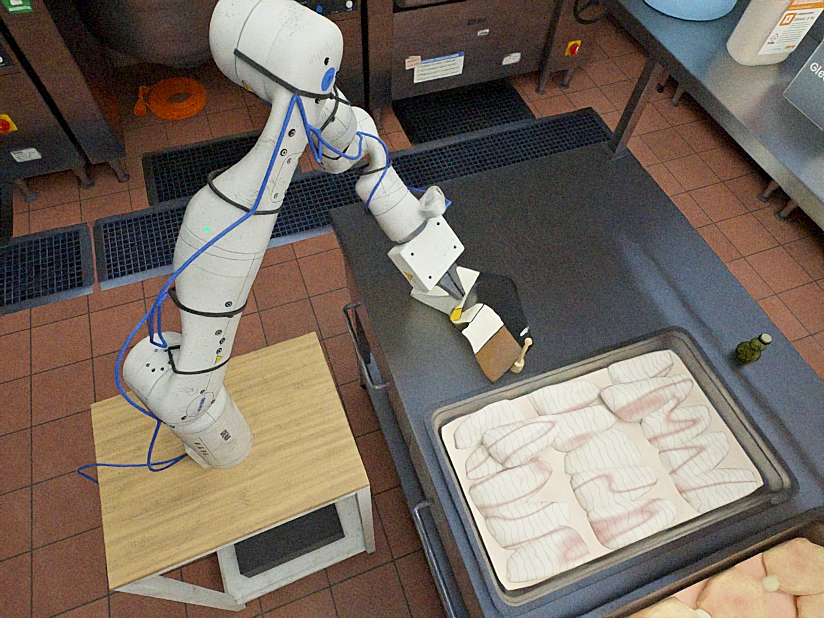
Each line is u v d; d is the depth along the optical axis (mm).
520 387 939
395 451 1600
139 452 921
